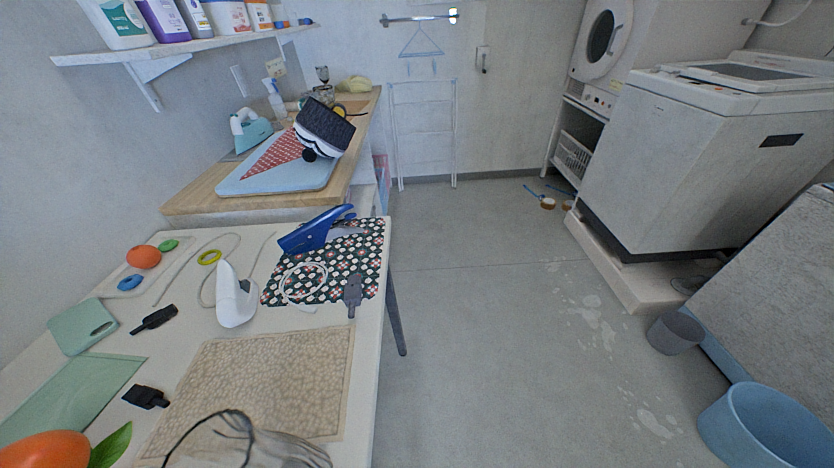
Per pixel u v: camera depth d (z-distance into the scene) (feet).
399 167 7.333
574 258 5.412
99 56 1.822
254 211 2.580
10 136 1.644
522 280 5.055
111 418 1.317
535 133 7.196
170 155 2.693
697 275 4.374
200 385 1.400
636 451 3.078
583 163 6.510
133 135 2.355
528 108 6.755
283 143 3.338
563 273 5.131
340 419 1.253
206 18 2.649
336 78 6.140
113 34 1.849
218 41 2.482
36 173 1.745
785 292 2.891
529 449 3.143
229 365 1.471
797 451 2.724
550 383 3.672
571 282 4.958
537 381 3.700
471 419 3.402
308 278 1.932
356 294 1.698
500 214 6.674
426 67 6.065
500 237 6.018
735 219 3.950
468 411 3.471
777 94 2.843
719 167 3.341
